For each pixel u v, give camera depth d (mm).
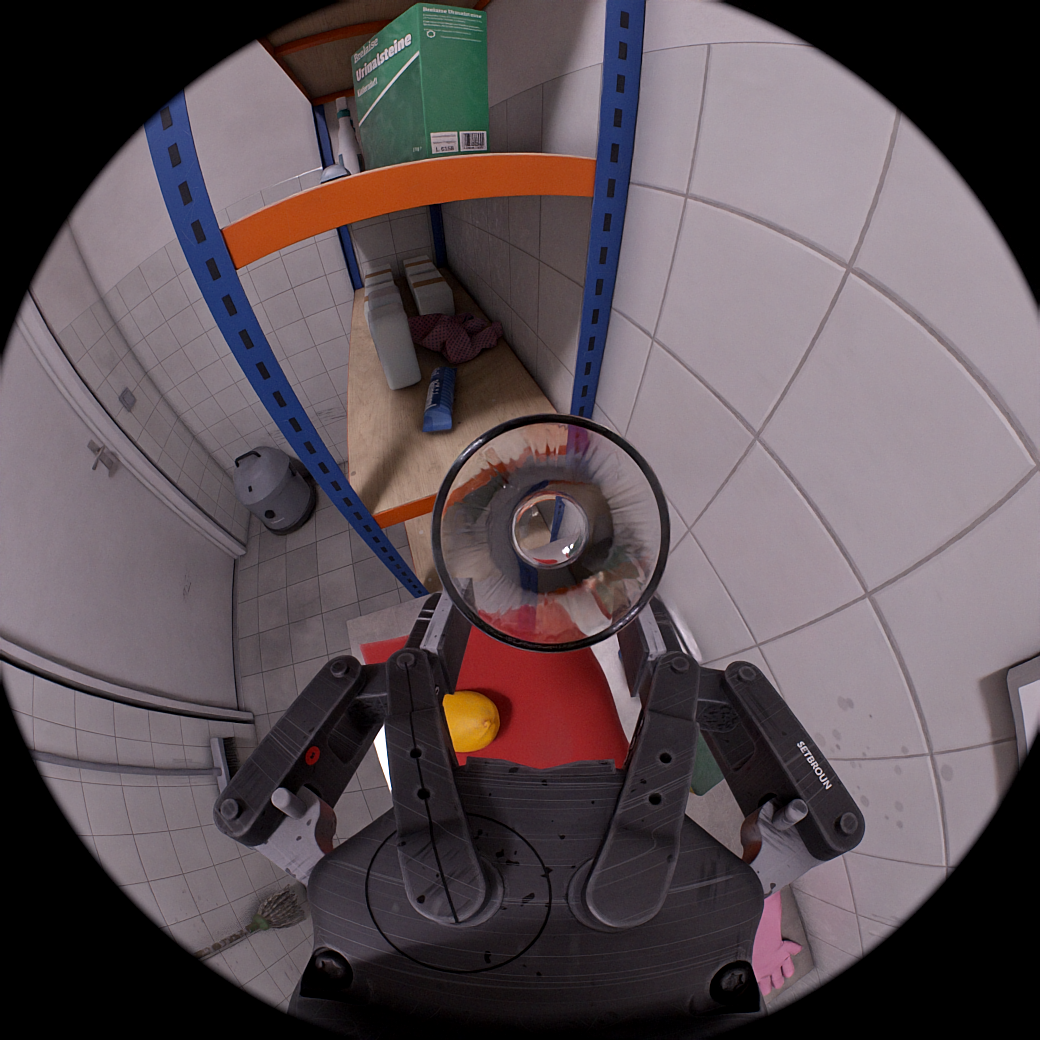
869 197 57
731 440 252
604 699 390
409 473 523
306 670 1173
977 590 68
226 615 1214
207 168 339
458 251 879
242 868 444
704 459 294
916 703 104
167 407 925
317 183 635
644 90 116
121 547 636
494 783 52
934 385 78
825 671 195
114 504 625
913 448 103
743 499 260
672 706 66
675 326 261
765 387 199
